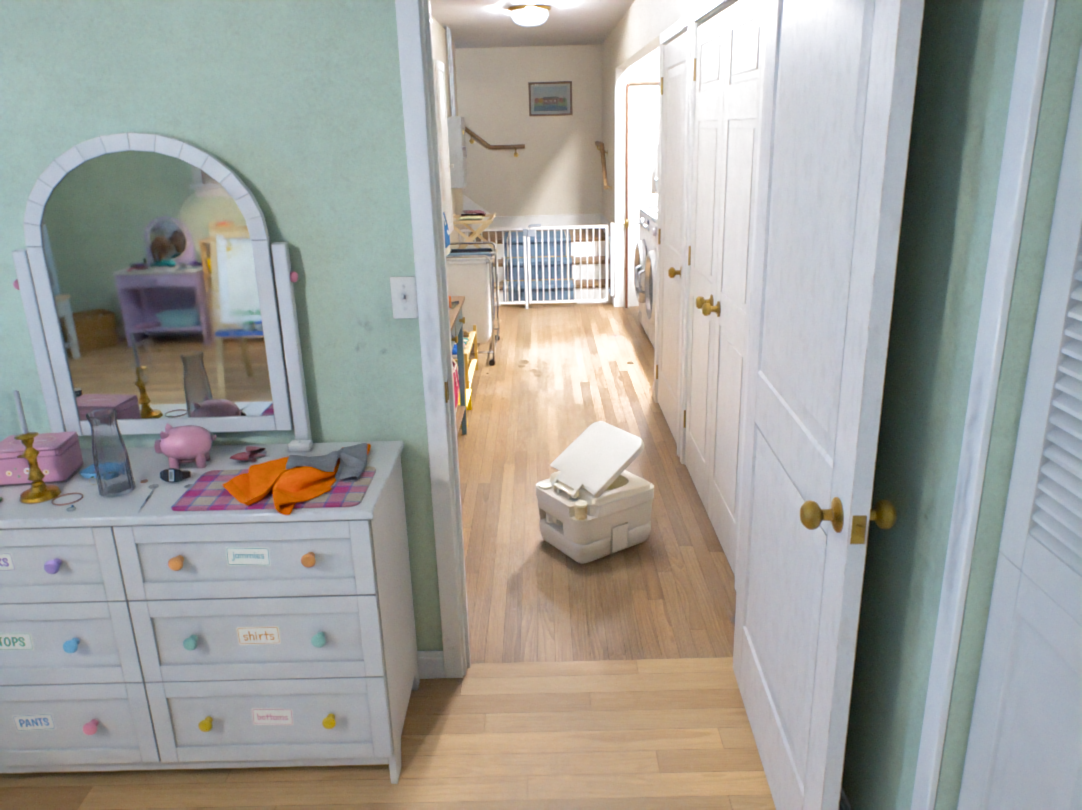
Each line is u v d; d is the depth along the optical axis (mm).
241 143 2093
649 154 7390
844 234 1463
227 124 2079
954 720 1446
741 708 2404
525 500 3793
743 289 2837
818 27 1594
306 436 2281
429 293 2197
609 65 7754
